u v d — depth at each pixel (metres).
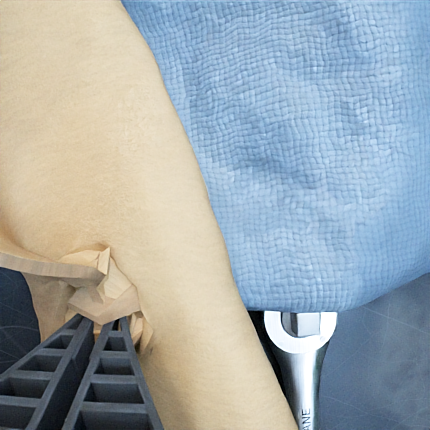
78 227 0.146
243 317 0.135
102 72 0.138
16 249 0.114
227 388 0.130
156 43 0.172
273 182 0.159
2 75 0.135
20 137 0.147
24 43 0.133
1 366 0.174
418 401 0.183
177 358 0.135
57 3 0.130
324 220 0.149
